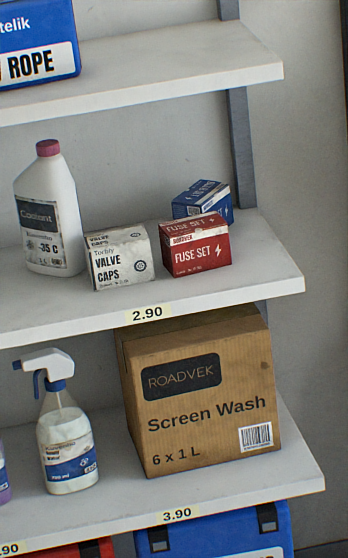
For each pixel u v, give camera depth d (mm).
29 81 1938
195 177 2290
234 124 2232
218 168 2291
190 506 2139
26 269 2178
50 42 1923
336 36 2256
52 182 2055
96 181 2258
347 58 2243
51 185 2056
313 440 2595
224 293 2022
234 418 2202
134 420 2239
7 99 1904
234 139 2243
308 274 2438
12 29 1900
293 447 2252
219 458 2226
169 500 2154
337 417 2583
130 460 2274
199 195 2187
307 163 2345
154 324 2205
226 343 2138
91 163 2243
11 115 1874
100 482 2225
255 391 2189
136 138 2240
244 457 2236
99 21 2144
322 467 2626
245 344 2147
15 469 2291
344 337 2510
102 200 2275
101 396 2436
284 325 2474
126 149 2244
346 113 2311
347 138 2334
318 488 2172
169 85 1899
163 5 2153
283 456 2231
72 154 2230
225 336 2139
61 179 2060
